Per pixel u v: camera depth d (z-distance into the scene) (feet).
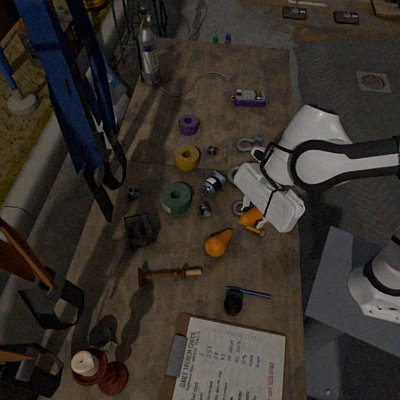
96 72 2.645
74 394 2.775
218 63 5.456
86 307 3.178
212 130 4.579
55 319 2.579
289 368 2.942
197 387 2.823
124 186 3.993
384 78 10.068
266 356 2.978
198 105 4.859
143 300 3.234
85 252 3.496
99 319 3.120
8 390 2.336
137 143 4.394
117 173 4.101
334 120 2.196
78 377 2.203
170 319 3.143
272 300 3.279
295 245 3.629
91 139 2.533
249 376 2.883
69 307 3.172
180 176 4.109
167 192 3.772
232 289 3.305
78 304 2.771
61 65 2.008
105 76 2.642
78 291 2.759
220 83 5.164
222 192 3.994
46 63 1.985
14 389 2.409
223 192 3.995
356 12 11.978
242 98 4.811
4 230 1.726
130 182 4.030
